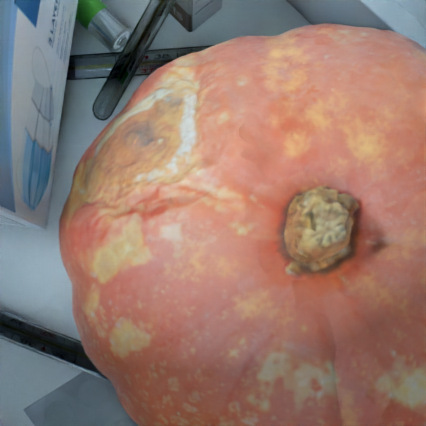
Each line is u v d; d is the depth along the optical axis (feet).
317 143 0.989
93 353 1.006
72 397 1.171
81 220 1.027
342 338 0.893
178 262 0.952
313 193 0.926
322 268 0.933
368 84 1.027
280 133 0.997
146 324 0.950
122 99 1.389
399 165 0.964
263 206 0.964
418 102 1.009
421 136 0.980
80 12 1.413
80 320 1.019
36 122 1.152
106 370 1.003
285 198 0.969
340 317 0.904
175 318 0.940
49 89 1.203
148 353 0.951
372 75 1.038
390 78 1.033
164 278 0.951
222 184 0.974
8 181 1.053
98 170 1.061
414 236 0.934
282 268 0.941
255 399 0.887
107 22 1.398
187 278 0.945
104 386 1.178
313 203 0.919
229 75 1.066
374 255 0.933
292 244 0.920
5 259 1.265
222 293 0.935
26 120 1.111
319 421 0.873
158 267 0.957
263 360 0.896
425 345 0.887
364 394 0.872
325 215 0.912
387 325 0.895
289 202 0.967
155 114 1.070
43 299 1.240
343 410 0.874
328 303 0.914
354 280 0.924
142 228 0.978
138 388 0.959
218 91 1.053
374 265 0.928
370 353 0.884
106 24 1.397
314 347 0.891
